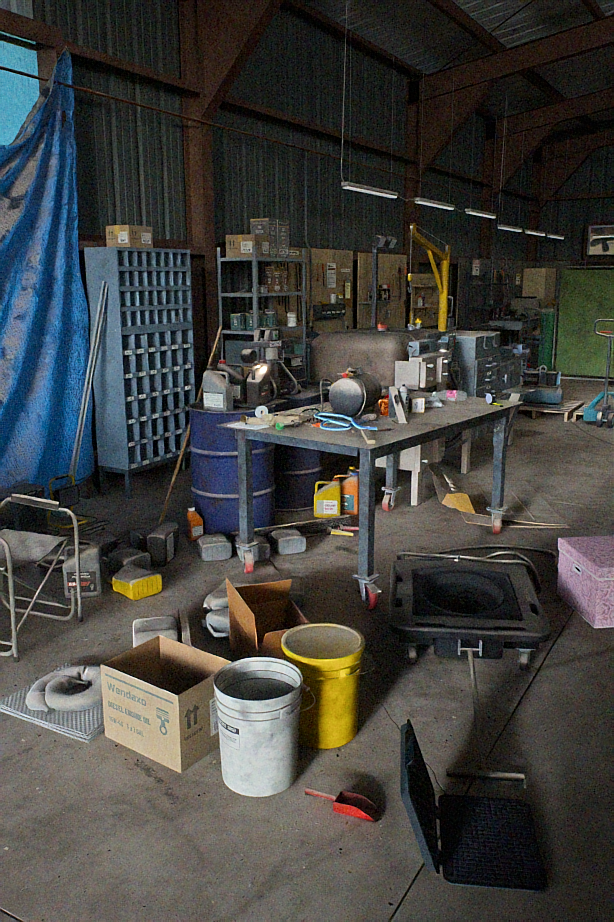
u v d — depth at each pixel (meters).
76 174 5.702
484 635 3.370
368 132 10.070
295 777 2.722
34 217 5.438
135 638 3.552
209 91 6.854
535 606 3.645
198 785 2.698
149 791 2.668
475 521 5.570
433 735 2.987
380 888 2.241
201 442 5.149
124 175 6.429
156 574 4.306
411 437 4.101
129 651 3.030
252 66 7.779
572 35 9.803
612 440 8.305
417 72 10.676
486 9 9.295
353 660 2.862
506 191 15.360
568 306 12.242
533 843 2.376
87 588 4.263
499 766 2.796
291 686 2.781
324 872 2.302
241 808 2.581
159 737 2.796
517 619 3.484
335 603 4.194
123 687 2.864
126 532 5.373
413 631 3.404
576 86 13.148
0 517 4.873
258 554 4.812
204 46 6.791
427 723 3.067
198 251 7.039
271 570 4.669
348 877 2.283
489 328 13.572
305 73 8.633
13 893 2.228
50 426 5.649
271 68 8.055
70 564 4.223
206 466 5.162
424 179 11.793
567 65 11.923
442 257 7.716
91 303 5.935
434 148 10.928
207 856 2.368
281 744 2.614
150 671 3.138
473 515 5.709
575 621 3.966
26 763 2.824
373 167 9.778
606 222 16.155
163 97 6.726
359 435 4.131
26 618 4.024
